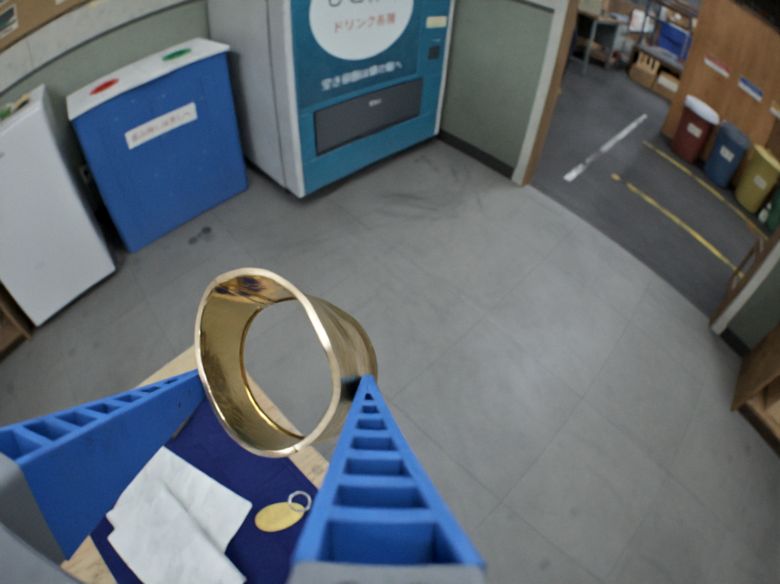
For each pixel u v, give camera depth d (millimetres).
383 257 1526
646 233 1737
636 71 3647
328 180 1667
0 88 798
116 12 1039
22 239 950
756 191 1947
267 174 1857
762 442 969
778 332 977
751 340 1176
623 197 1923
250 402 157
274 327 1304
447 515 55
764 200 2117
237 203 1710
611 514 906
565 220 1738
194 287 1394
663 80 3435
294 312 1346
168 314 1309
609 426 1099
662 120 2929
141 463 93
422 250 1559
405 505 66
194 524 334
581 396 1172
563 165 2064
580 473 1003
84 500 64
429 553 55
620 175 2077
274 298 167
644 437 1063
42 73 943
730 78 1856
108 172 1188
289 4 994
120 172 1228
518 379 1214
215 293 137
